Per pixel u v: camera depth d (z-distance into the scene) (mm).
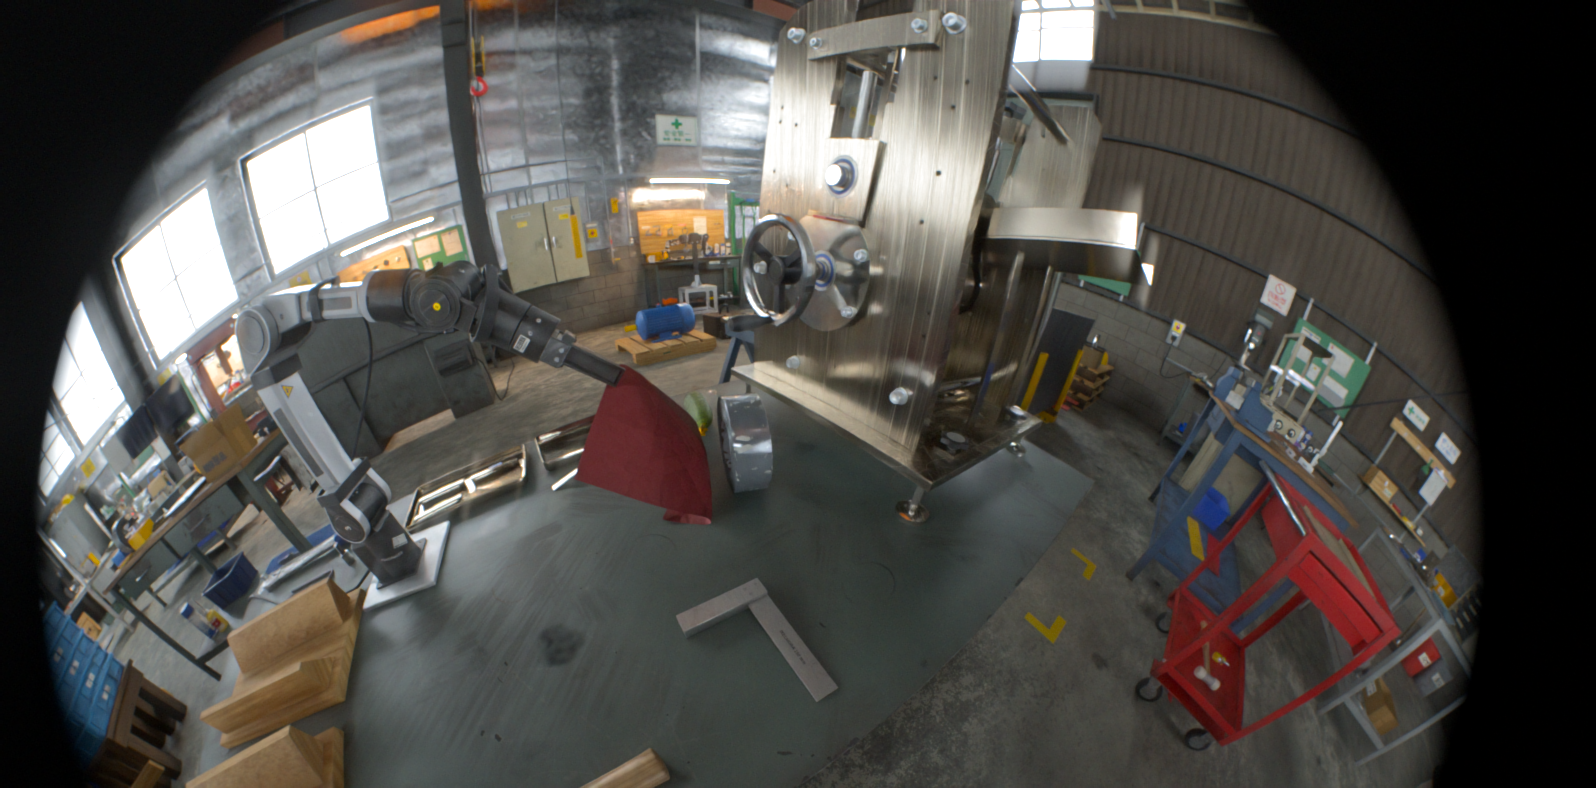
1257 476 937
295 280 1537
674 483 457
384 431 2041
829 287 459
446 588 407
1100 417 2605
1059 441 2086
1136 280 281
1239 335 1434
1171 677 686
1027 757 730
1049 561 1254
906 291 375
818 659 356
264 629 245
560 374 2959
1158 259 1821
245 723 163
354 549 342
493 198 2603
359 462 329
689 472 473
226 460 417
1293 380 671
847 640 372
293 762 154
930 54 155
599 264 3974
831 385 573
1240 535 1369
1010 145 2365
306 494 1737
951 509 532
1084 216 186
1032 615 1069
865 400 525
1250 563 1163
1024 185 366
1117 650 924
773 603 397
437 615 373
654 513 522
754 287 475
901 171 282
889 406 490
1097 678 863
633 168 3254
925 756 775
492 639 357
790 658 352
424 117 1380
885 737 822
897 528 499
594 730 295
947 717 846
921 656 354
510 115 1959
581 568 443
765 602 398
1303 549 272
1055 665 921
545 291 3803
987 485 584
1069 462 1872
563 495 558
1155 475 1868
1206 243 1283
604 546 472
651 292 4666
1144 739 676
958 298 334
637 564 449
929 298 355
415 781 222
